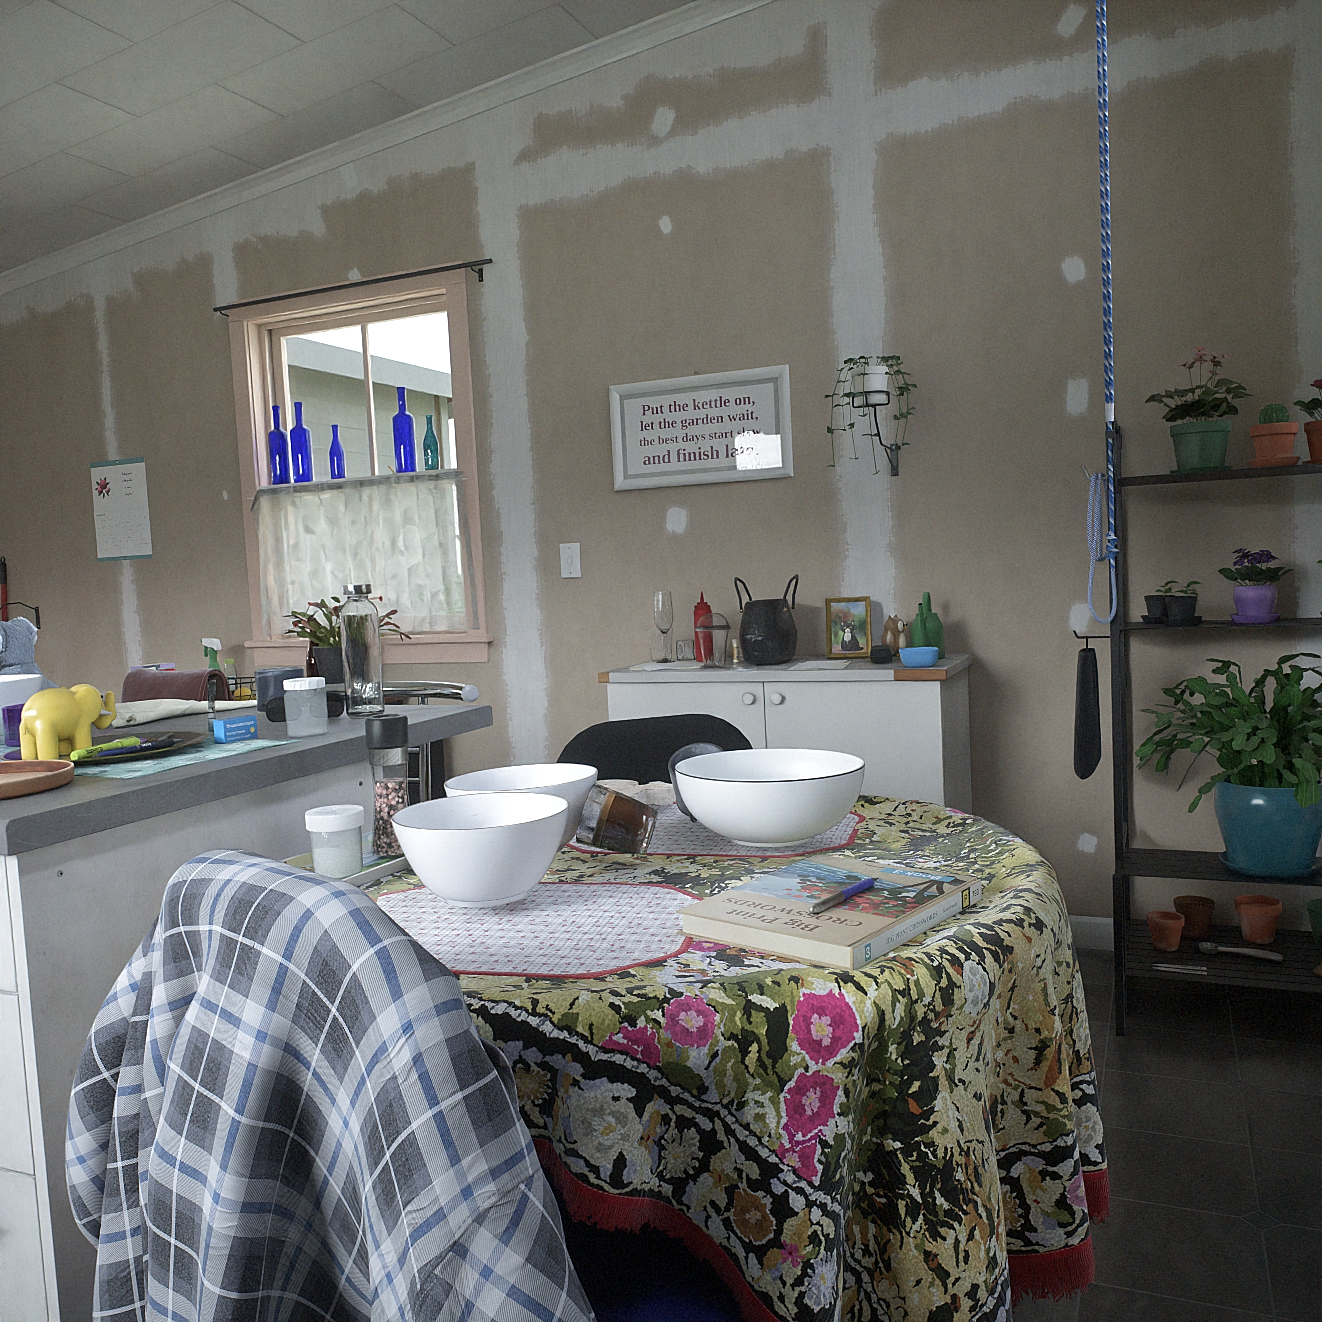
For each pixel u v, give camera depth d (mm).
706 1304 1014
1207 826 3134
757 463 3538
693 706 3205
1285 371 2966
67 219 4273
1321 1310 1695
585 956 1140
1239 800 2585
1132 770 3197
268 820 1580
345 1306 844
